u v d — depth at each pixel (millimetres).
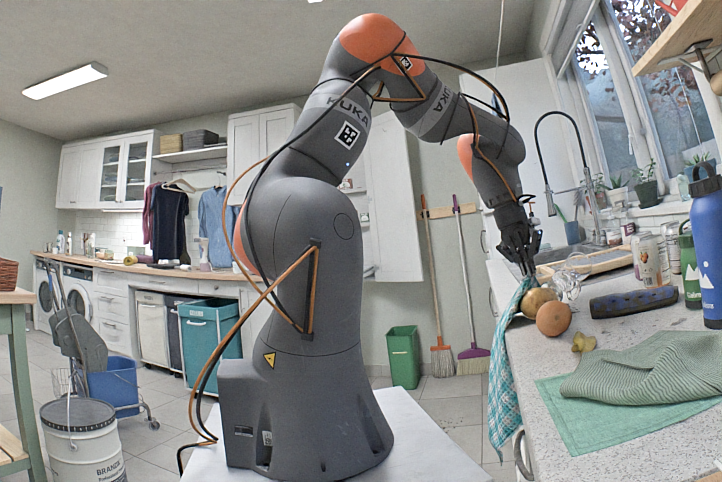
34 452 639
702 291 366
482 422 1464
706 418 171
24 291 963
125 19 2046
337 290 458
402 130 2699
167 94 3139
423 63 815
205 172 3437
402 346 2186
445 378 2175
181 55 2539
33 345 2148
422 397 1912
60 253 3190
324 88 705
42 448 844
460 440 1322
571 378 336
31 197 3494
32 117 3352
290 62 2829
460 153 893
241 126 3140
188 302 2228
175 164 3545
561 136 2152
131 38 2245
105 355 1387
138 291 2547
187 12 2086
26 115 3281
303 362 413
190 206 3342
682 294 517
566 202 2000
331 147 639
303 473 319
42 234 3497
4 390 1210
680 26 545
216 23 2234
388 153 2747
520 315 736
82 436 740
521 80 2355
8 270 915
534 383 381
